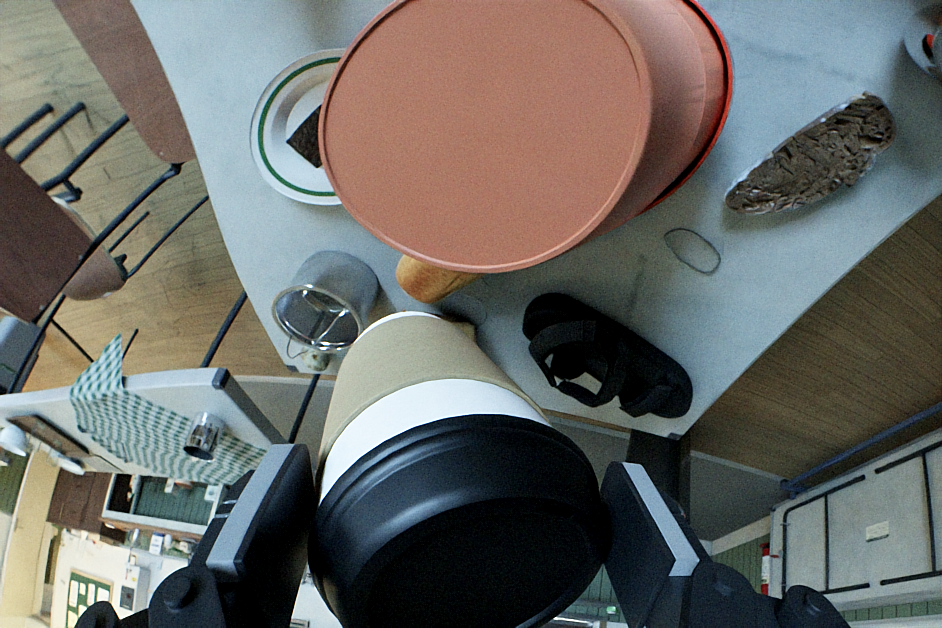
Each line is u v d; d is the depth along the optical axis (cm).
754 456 230.3
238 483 5.2
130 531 159.6
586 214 16.6
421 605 7.5
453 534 6.5
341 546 5.6
